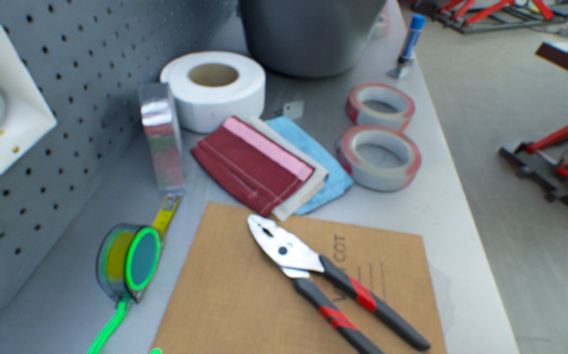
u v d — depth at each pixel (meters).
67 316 0.265
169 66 0.469
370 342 0.248
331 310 0.263
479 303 0.298
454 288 0.307
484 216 1.630
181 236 0.327
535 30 3.722
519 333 1.221
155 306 0.276
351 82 0.583
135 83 0.404
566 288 1.372
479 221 1.604
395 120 0.460
